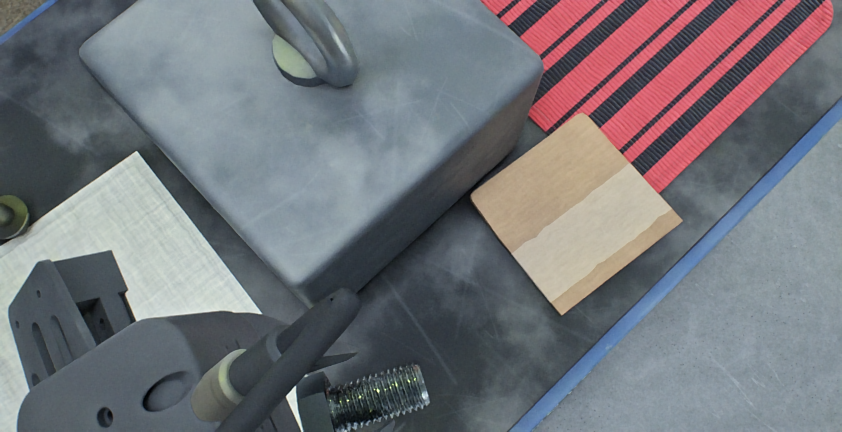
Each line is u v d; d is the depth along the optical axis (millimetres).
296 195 457
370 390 307
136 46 484
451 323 589
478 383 577
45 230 608
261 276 599
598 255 598
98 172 622
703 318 1187
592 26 651
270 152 465
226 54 482
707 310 1190
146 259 602
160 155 626
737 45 646
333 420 302
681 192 616
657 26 651
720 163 622
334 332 118
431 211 559
